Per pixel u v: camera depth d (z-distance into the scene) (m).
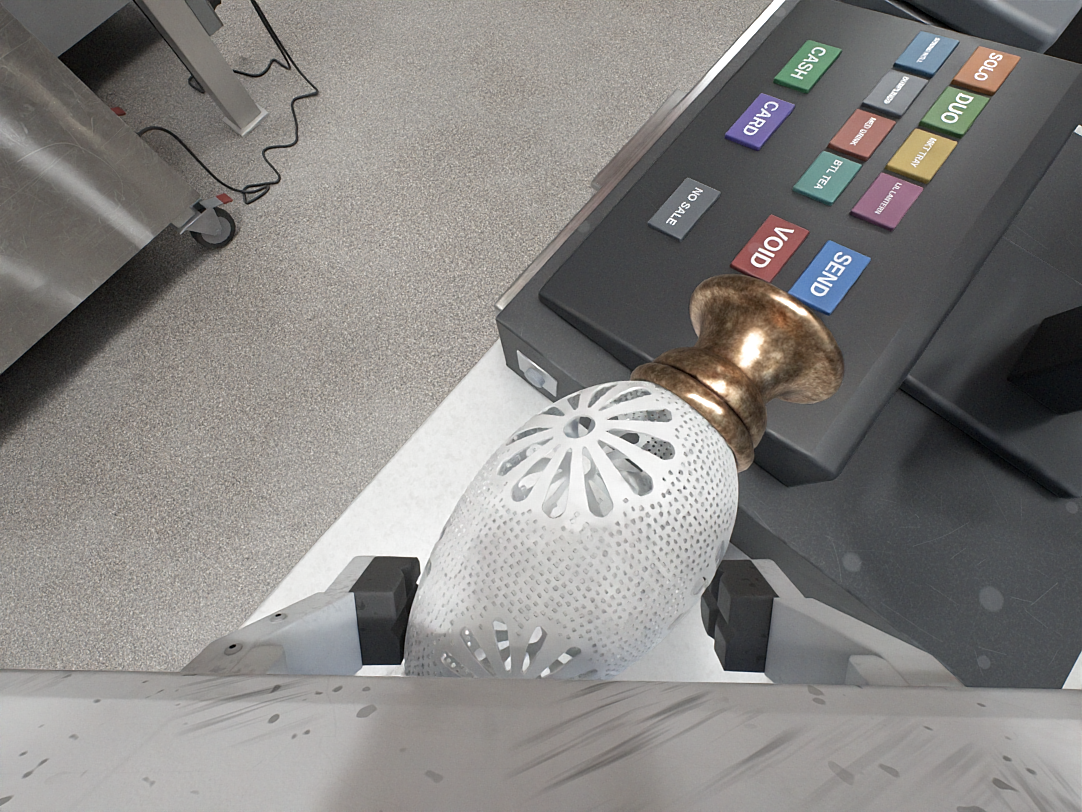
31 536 1.243
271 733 0.052
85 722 0.054
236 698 0.057
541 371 0.355
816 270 0.288
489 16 1.628
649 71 1.573
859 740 0.051
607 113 1.536
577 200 1.464
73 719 0.054
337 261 1.420
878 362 0.265
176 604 1.205
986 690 0.058
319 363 1.348
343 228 1.445
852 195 0.306
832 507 0.299
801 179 0.312
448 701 0.056
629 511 0.079
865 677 0.069
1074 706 0.055
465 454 0.415
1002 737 0.051
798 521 0.297
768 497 0.301
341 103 1.548
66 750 0.050
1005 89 0.314
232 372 1.343
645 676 0.375
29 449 1.295
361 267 1.415
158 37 1.612
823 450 0.254
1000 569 0.290
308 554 0.397
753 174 0.324
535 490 0.083
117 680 0.061
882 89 0.327
